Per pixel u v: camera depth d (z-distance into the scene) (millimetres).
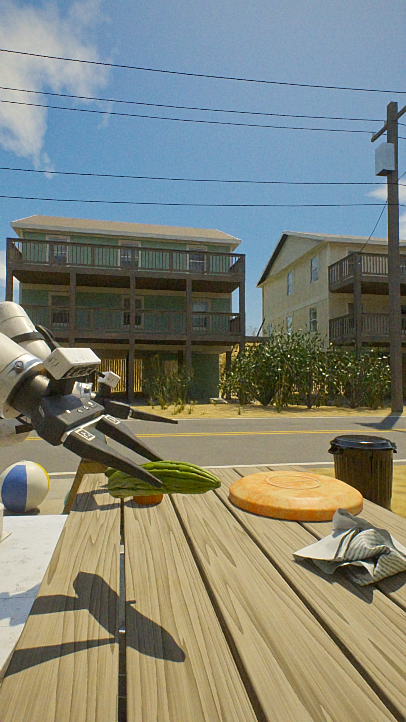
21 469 3062
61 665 331
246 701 295
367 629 380
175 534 603
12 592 701
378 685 313
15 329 829
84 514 691
